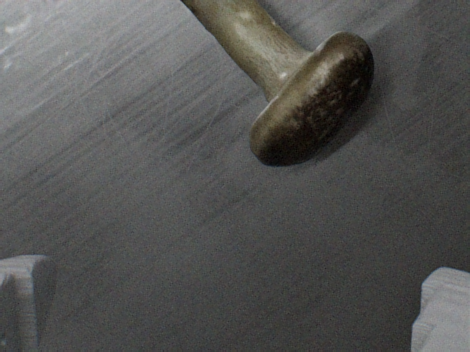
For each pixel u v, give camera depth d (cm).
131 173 22.0
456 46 22.4
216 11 20.0
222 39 20.3
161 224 22.2
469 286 10.2
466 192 22.9
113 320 22.4
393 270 23.0
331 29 22.0
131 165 22.0
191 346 22.7
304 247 22.7
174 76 21.8
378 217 22.8
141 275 22.4
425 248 23.0
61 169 21.8
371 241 22.9
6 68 21.4
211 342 22.8
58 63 21.5
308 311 22.9
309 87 18.8
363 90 19.8
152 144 22.0
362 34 22.1
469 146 22.8
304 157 19.9
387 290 23.1
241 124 22.1
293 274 22.8
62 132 21.7
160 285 22.5
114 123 21.8
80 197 22.0
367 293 23.0
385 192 22.7
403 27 22.2
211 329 22.7
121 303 22.4
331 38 19.3
